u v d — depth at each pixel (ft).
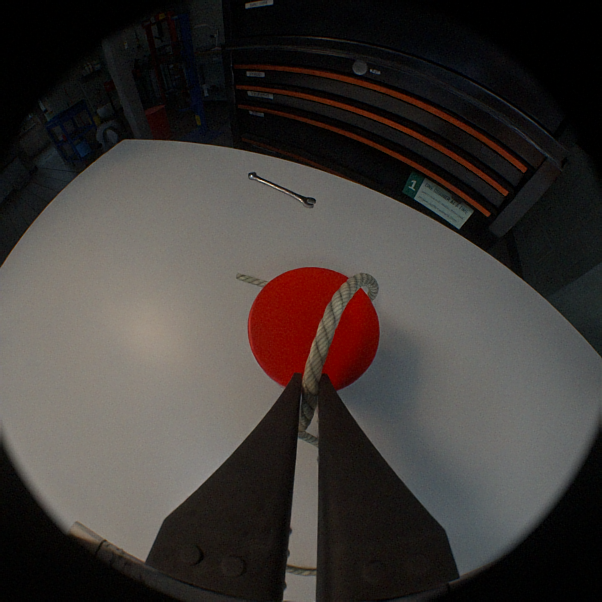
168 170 1.096
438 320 0.756
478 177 0.795
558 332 0.761
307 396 0.293
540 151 0.459
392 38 0.523
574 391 0.596
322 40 0.658
